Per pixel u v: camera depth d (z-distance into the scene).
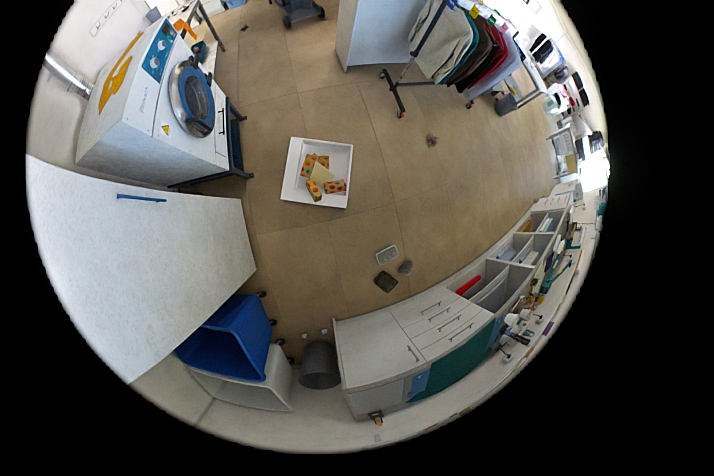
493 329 0.355
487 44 0.634
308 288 1.290
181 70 0.594
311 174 1.381
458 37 0.695
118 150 0.418
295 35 1.856
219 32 1.933
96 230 0.196
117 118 0.310
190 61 0.678
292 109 1.625
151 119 0.451
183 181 1.082
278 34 1.867
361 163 1.517
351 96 1.656
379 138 1.565
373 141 1.559
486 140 1.577
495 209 1.396
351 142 1.556
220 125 1.079
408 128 1.589
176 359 0.443
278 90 1.672
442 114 1.632
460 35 0.671
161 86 0.504
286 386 0.620
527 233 0.929
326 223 1.413
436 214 1.413
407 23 1.097
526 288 0.391
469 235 1.351
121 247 0.275
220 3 1.866
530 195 1.403
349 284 1.296
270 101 1.646
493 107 1.691
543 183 1.430
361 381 0.431
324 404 0.460
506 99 1.410
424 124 1.601
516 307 0.332
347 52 1.452
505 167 1.503
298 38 1.842
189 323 0.395
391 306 1.218
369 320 1.048
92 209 0.201
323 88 1.674
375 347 0.711
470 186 1.462
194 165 0.849
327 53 1.781
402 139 1.564
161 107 0.510
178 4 1.443
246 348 0.571
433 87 1.707
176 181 1.036
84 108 0.393
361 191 1.467
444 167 1.507
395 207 1.435
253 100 1.651
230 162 1.151
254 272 1.315
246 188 1.471
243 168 1.440
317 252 1.361
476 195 1.440
